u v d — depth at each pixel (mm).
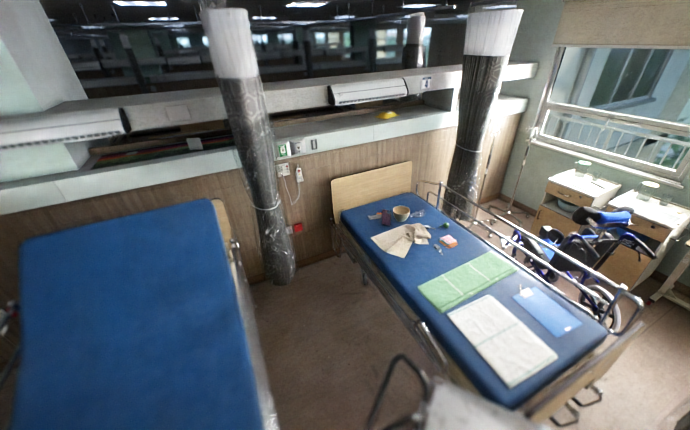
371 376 2161
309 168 2680
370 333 2472
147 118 1912
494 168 3994
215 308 1467
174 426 1112
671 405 1939
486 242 2404
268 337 2468
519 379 1423
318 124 2831
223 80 1645
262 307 2744
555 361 1501
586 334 1625
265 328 2545
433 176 3503
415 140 3108
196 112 2024
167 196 2230
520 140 3826
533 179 3802
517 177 4008
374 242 2406
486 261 2145
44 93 1852
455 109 3198
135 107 1856
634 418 1881
